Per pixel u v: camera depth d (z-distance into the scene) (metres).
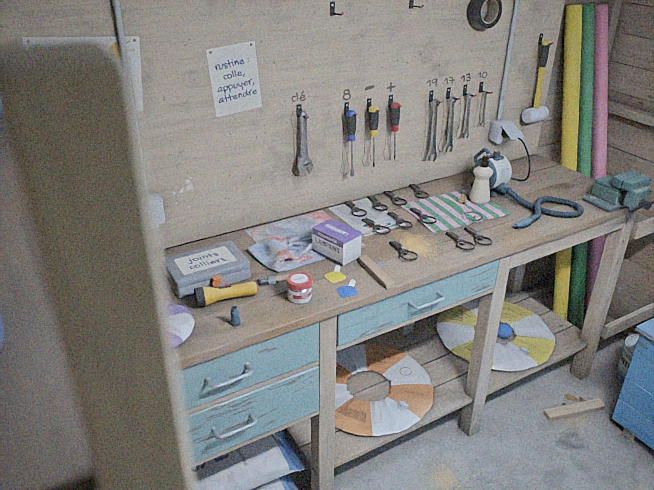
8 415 0.323
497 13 2.122
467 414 2.343
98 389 0.229
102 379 0.228
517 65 2.359
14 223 0.510
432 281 1.822
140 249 0.212
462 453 2.306
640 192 2.102
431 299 1.876
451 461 2.274
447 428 2.413
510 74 2.361
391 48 2.029
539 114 2.446
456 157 2.409
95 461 0.247
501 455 2.300
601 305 2.460
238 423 1.681
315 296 1.703
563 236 2.108
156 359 0.236
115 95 0.185
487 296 2.068
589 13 2.440
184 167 1.836
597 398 2.533
